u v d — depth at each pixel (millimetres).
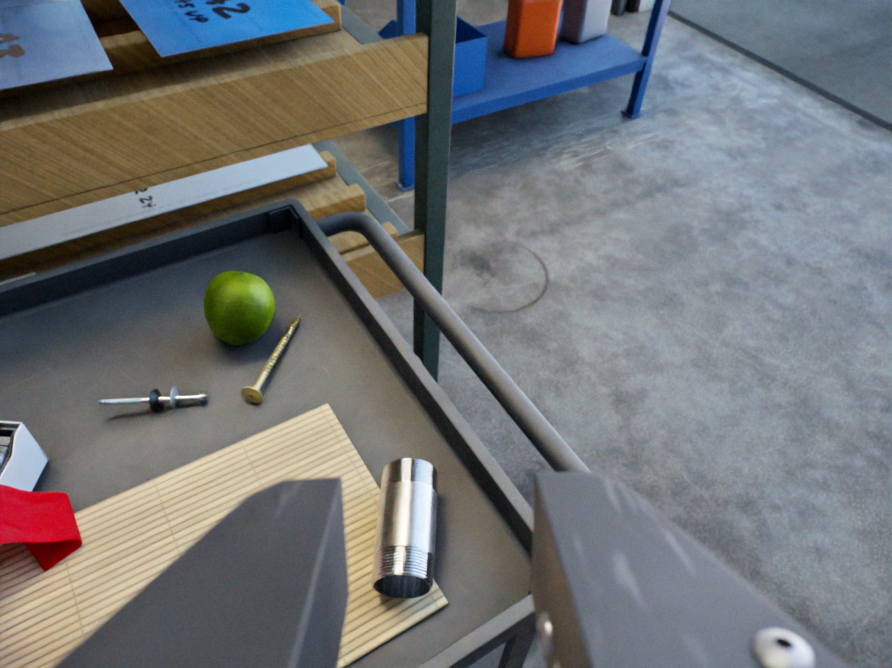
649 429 1657
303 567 92
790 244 2187
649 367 1796
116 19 1048
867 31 3412
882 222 2293
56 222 1135
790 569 1425
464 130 2581
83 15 956
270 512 105
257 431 628
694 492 1542
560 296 1970
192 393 654
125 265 746
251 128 800
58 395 646
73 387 653
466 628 514
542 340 1846
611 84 2893
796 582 1406
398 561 496
